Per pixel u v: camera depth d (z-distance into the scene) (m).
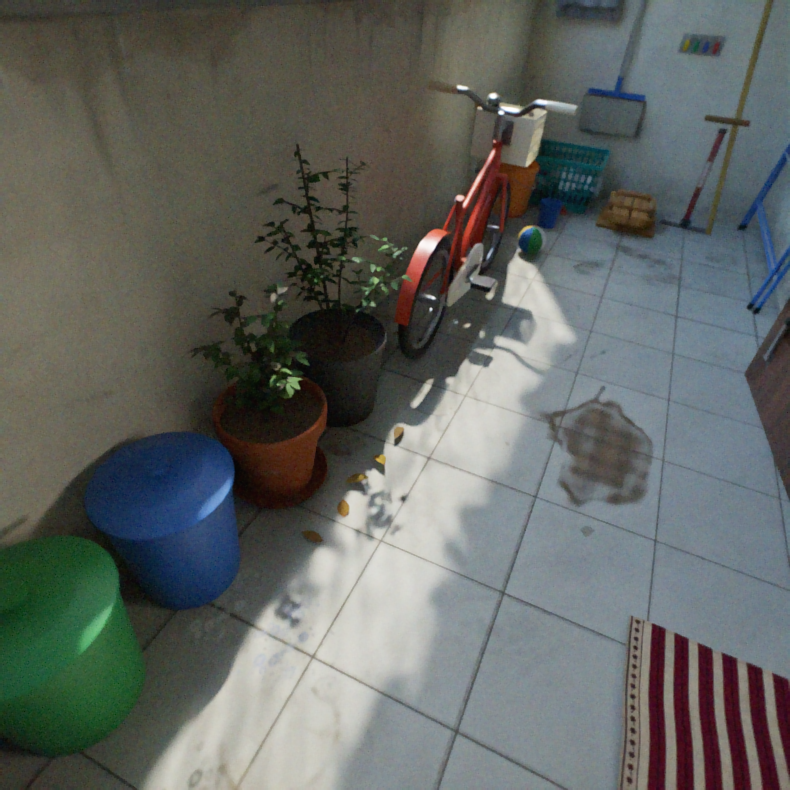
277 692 0.970
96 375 0.951
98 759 0.879
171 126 0.934
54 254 0.811
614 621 1.114
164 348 1.086
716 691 1.009
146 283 0.991
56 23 0.720
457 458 1.452
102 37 0.780
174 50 0.894
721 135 2.587
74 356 0.898
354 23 1.343
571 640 1.077
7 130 0.704
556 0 2.680
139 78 0.851
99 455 1.014
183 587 1.013
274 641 1.041
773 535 1.312
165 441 1.026
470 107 2.340
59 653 0.721
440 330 1.942
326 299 1.316
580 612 1.125
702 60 2.640
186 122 0.961
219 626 1.058
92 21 0.761
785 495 1.417
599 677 1.024
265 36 1.075
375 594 1.131
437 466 1.425
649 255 2.574
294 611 1.091
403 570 1.179
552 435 1.544
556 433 1.551
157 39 0.860
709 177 2.902
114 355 0.974
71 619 0.751
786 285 2.250
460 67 2.088
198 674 0.986
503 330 1.967
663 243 2.700
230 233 1.161
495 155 1.859
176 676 0.981
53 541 0.853
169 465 0.947
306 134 1.302
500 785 0.881
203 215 1.070
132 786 0.853
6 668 0.699
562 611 1.125
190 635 1.041
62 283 0.837
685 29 2.602
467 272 1.811
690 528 1.313
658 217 2.986
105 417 0.999
